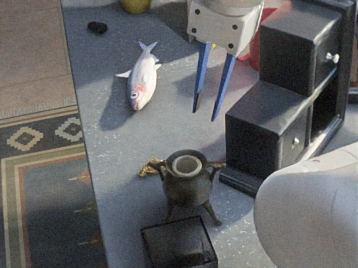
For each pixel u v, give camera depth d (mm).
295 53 876
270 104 898
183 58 1206
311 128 1002
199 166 840
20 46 2754
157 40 1260
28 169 2127
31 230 1913
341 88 984
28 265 1807
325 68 926
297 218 440
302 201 433
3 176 2105
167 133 1040
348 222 379
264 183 514
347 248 382
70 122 2312
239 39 652
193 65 1187
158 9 1358
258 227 520
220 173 942
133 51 1234
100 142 1031
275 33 877
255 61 1152
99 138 1038
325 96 1012
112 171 977
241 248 849
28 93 2475
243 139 896
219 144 1013
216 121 1058
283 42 877
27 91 2486
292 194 451
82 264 1805
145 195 934
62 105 2403
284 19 894
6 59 2679
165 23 1310
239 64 1182
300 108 887
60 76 2553
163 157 996
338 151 522
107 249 858
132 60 1210
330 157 511
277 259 502
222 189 936
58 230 1910
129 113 1085
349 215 379
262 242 521
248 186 918
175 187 838
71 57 1230
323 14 901
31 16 2961
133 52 1231
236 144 911
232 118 886
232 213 899
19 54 2703
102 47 1252
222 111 1077
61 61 2638
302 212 432
